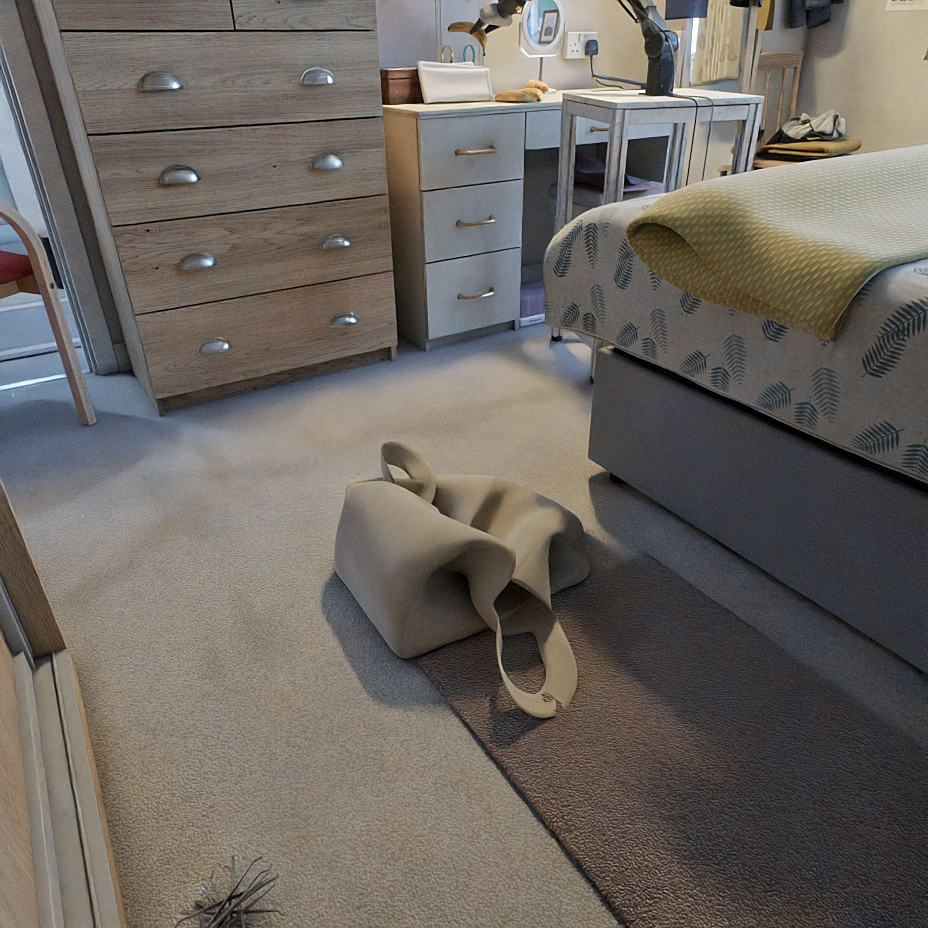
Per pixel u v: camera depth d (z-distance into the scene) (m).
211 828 1.002
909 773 1.052
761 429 1.310
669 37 1.971
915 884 0.920
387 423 2.056
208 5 1.739
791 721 1.135
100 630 1.344
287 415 2.110
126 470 1.849
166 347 2.023
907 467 1.044
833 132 3.051
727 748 1.094
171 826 1.006
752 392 1.233
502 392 2.226
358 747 1.112
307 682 1.226
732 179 1.241
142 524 1.639
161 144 1.808
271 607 1.391
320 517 1.652
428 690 1.207
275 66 1.869
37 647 1.189
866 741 1.099
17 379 2.365
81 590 1.444
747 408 1.361
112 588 1.448
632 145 2.850
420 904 0.910
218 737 1.133
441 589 1.328
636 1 2.000
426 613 1.248
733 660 1.245
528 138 2.358
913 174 1.385
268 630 1.336
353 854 0.967
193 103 1.807
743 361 1.235
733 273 1.150
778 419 1.220
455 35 2.536
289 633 1.329
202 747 1.117
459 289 2.464
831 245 1.065
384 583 1.249
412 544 1.243
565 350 2.520
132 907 0.914
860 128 3.325
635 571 1.455
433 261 2.382
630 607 1.364
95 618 1.373
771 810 1.006
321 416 2.101
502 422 2.051
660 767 1.067
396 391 2.244
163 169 1.834
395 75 2.284
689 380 1.467
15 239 4.005
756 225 1.145
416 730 1.138
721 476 1.423
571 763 1.072
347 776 1.069
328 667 1.255
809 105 3.494
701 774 1.056
